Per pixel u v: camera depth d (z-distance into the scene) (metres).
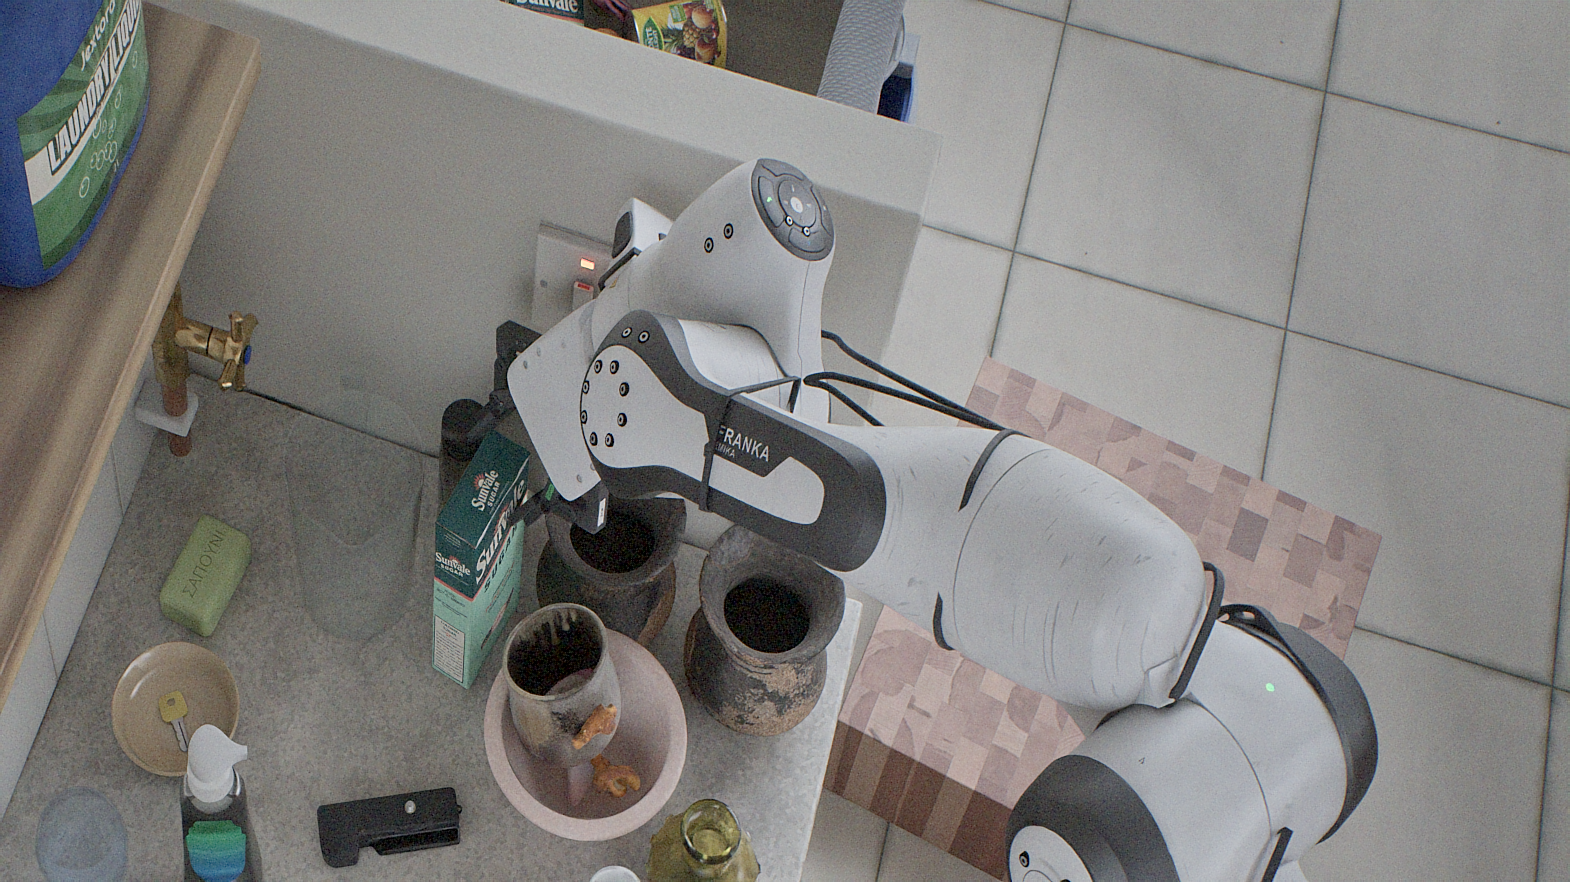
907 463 1.216
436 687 1.772
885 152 1.514
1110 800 1.108
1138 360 3.055
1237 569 2.745
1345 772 1.151
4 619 1.101
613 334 1.356
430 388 1.810
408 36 1.558
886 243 1.517
